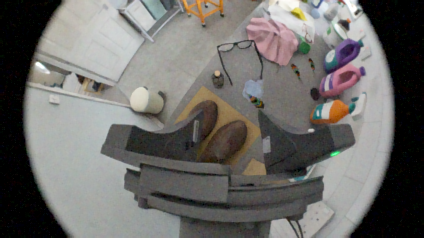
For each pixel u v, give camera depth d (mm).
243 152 405
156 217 324
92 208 163
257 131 404
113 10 749
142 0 865
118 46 1218
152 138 58
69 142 260
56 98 281
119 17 904
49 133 163
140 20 1080
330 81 297
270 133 101
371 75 126
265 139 116
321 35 380
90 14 511
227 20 1418
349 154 189
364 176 84
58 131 223
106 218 175
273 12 426
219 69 440
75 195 140
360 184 86
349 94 278
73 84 1973
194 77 1408
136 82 1525
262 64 384
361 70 133
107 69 1272
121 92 1558
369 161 87
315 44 387
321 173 281
